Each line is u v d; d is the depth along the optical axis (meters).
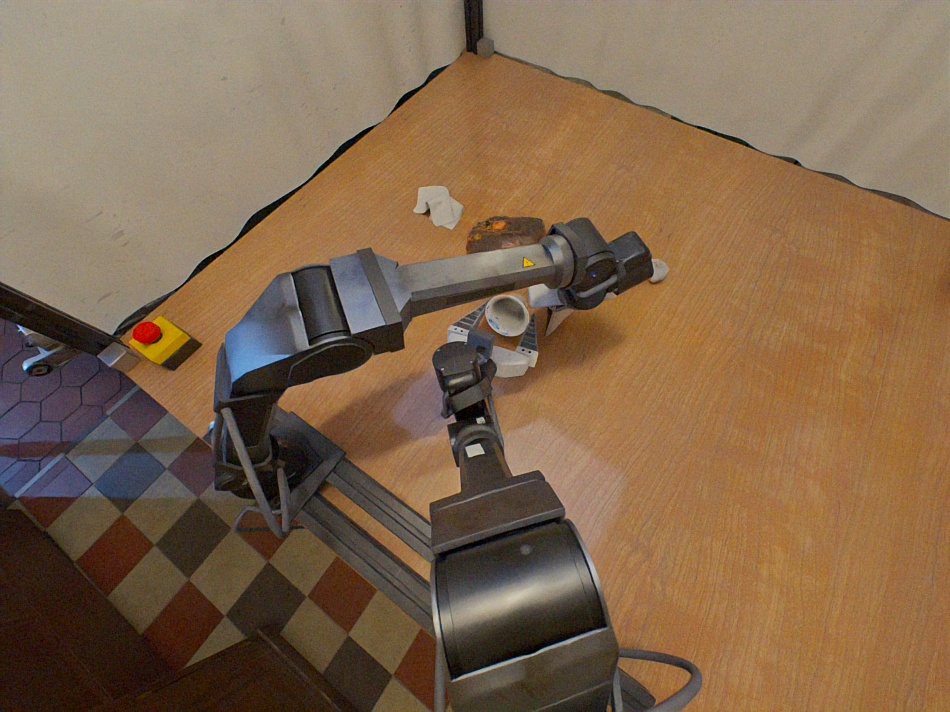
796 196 0.887
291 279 0.305
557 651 0.167
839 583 0.554
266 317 0.300
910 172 0.840
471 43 1.131
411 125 1.005
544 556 0.183
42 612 1.115
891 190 0.885
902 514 0.593
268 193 0.867
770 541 0.578
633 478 0.619
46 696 0.937
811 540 0.579
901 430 0.650
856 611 0.540
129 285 0.722
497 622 0.168
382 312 0.294
